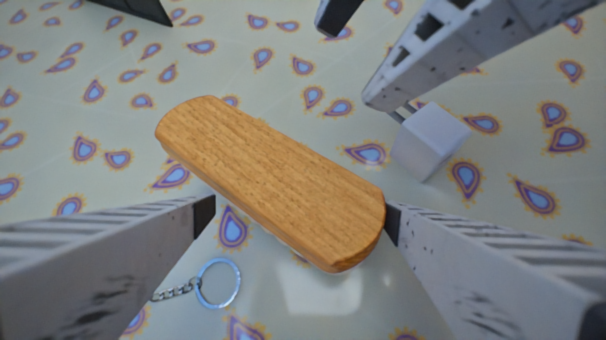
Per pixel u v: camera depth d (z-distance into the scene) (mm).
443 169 188
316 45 260
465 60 62
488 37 55
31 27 317
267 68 250
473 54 60
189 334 153
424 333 144
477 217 170
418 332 144
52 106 251
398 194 182
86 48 288
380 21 269
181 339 152
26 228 59
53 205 200
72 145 226
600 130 192
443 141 151
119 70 267
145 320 158
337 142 206
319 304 155
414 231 87
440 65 63
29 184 211
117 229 58
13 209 202
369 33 261
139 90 251
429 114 161
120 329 60
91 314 51
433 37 57
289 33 272
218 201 191
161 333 155
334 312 152
